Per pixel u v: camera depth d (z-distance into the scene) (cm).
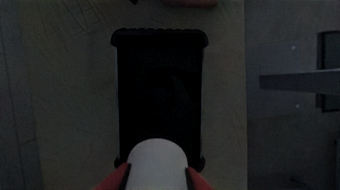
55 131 27.3
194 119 24.1
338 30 113.6
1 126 31.9
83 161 27.8
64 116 27.1
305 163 123.0
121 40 22.7
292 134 120.8
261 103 117.0
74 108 27.0
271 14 112.9
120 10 25.8
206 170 28.4
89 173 28.0
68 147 27.6
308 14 113.4
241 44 26.6
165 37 22.9
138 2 25.7
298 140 121.3
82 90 26.8
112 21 25.9
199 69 23.5
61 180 28.1
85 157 27.8
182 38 23.0
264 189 124.2
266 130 120.1
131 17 25.9
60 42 26.0
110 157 27.9
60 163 27.8
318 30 114.5
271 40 114.4
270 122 119.6
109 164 28.0
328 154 122.7
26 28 25.8
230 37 26.5
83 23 25.9
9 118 33.6
